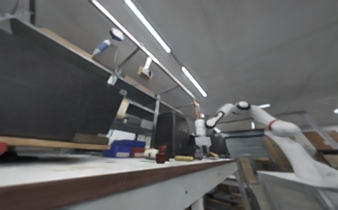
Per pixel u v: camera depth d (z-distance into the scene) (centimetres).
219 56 139.7
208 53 136.1
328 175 51.7
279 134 71.1
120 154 54.2
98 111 36.6
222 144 119.6
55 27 114.0
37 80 27.3
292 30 107.8
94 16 103.2
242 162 320.6
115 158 49.6
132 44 128.7
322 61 140.7
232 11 95.5
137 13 97.2
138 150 73.0
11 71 24.4
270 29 107.8
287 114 304.7
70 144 26.5
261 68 155.9
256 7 92.3
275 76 170.2
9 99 22.7
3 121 21.1
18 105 23.4
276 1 88.2
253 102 255.3
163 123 120.4
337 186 42.3
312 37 113.3
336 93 207.4
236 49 129.5
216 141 115.3
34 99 25.6
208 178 48.4
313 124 264.3
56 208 12.4
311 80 175.7
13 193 10.2
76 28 114.1
